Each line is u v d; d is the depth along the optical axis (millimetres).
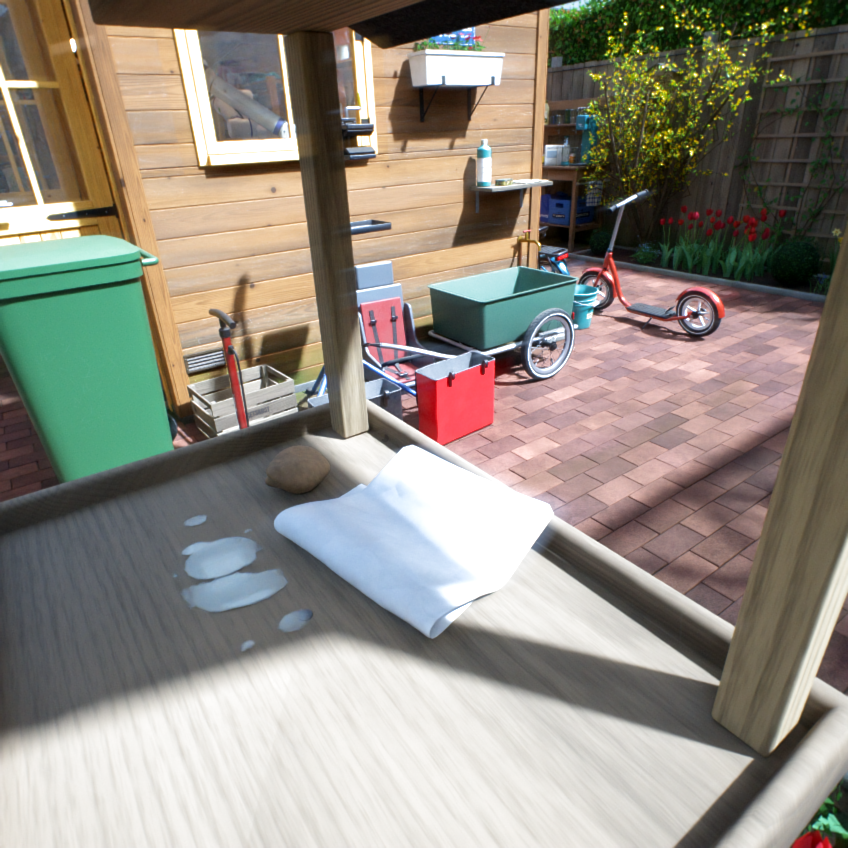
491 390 2620
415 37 414
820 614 191
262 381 2937
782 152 4846
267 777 227
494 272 3410
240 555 348
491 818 210
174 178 2458
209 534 370
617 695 254
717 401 2844
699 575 1762
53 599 322
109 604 317
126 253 1892
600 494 2169
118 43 2193
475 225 3467
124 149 2309
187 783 226
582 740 236
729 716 232
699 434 2562
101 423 2052
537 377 3114
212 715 253
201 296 2690
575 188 6020
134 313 1983
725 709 233
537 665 269
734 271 4894
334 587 322
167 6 275
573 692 256
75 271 1821
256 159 2589
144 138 2346
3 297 1740
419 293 3402
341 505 374
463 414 2551
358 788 222
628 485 2216
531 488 2224
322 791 222
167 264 2558
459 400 2505
